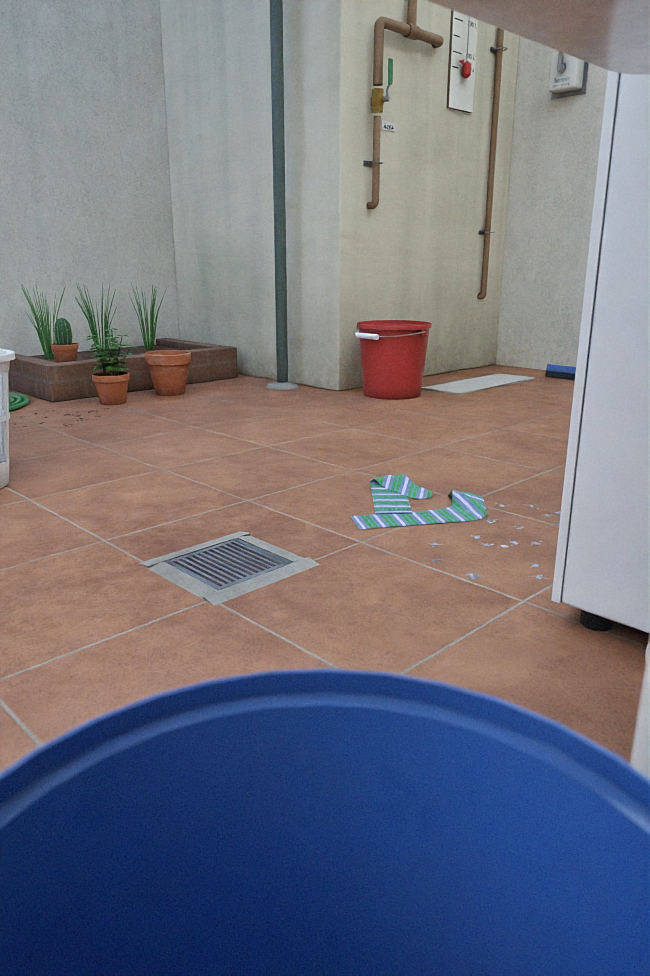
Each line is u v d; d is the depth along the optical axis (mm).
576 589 878
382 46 2270
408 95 2459
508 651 848
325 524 1257
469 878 324
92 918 298
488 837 314
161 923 324
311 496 1407
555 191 2841
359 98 2310
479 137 2773
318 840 343
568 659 831
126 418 2107
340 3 2181
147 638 878
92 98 2703
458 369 3010
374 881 345
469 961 331
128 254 2939
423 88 2502
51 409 2236
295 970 358
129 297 2983
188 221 2959
